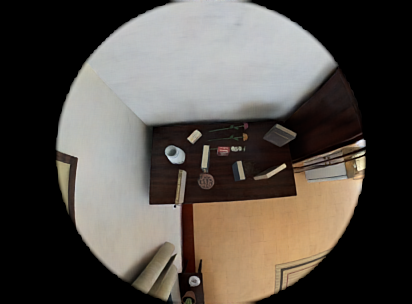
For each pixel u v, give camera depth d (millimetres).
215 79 641
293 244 1935
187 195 901
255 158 961
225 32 419
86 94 473
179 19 365
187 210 2086
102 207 544
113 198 627
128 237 706
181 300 1381
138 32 386
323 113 657
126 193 743
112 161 643
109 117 628
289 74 610
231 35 430
